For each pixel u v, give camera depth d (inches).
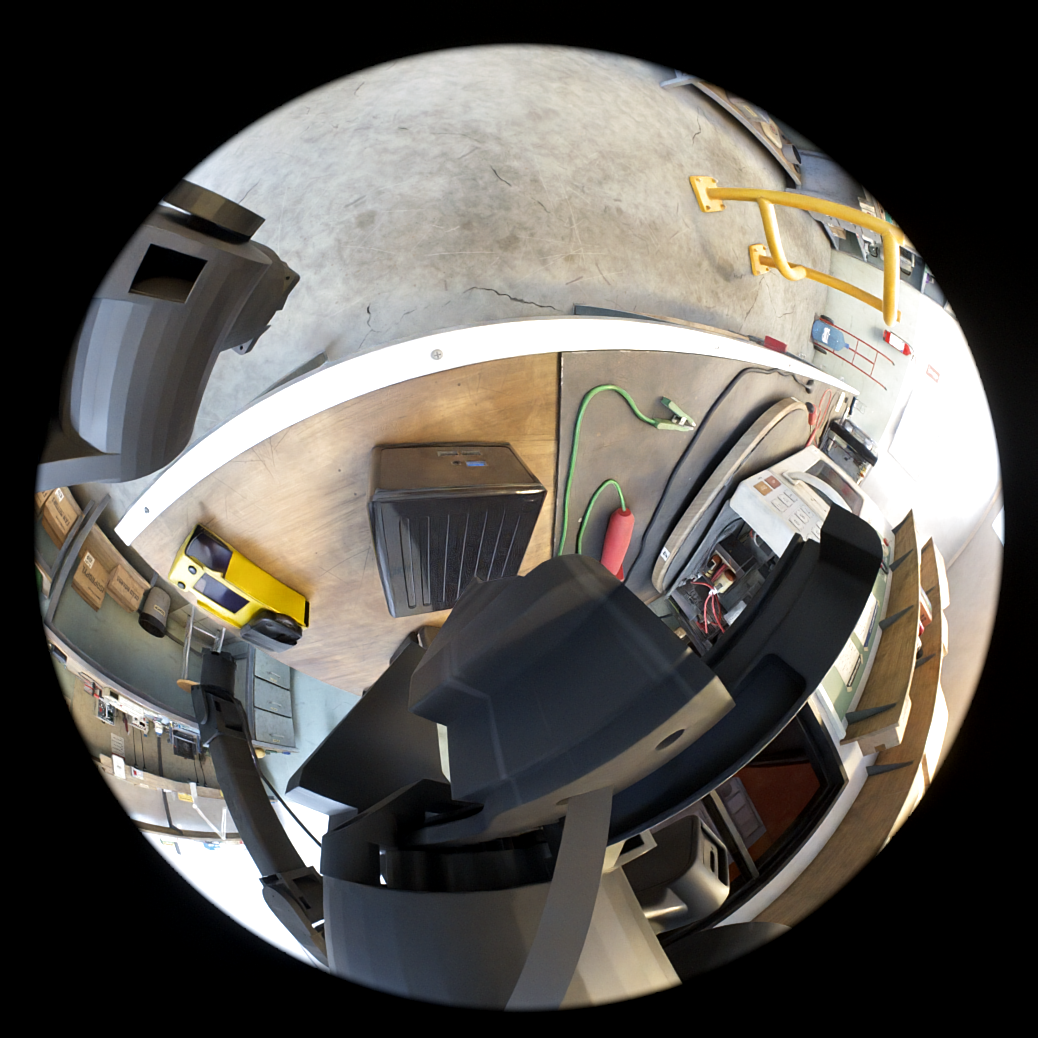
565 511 11.31
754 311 42.02
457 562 7.27
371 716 2.67
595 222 23.71
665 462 12.02
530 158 13.50
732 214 19.87
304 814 32.86
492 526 6.76
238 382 21.43
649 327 6.74
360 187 11.09
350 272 20.16
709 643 17.52
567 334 6.28
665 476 12.84
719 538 16.11
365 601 10.75
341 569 9.01
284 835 3.42
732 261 30.30
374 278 22.24
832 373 58.86
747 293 37.45
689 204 19.91
